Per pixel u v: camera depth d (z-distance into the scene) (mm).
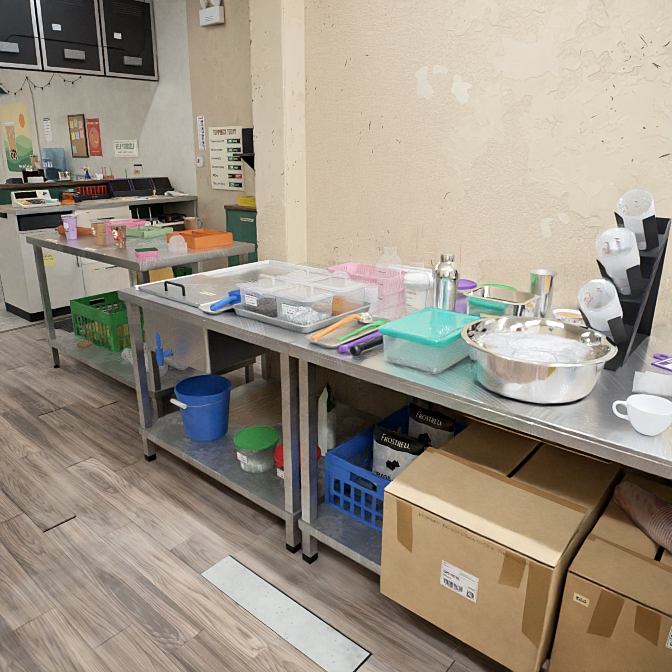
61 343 3416
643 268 1692
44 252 4398
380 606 1707
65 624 1620
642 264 1691
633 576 1165
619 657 1161
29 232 4295
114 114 6000
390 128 2345
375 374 1457
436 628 1626
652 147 1735
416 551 1410
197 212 5441
